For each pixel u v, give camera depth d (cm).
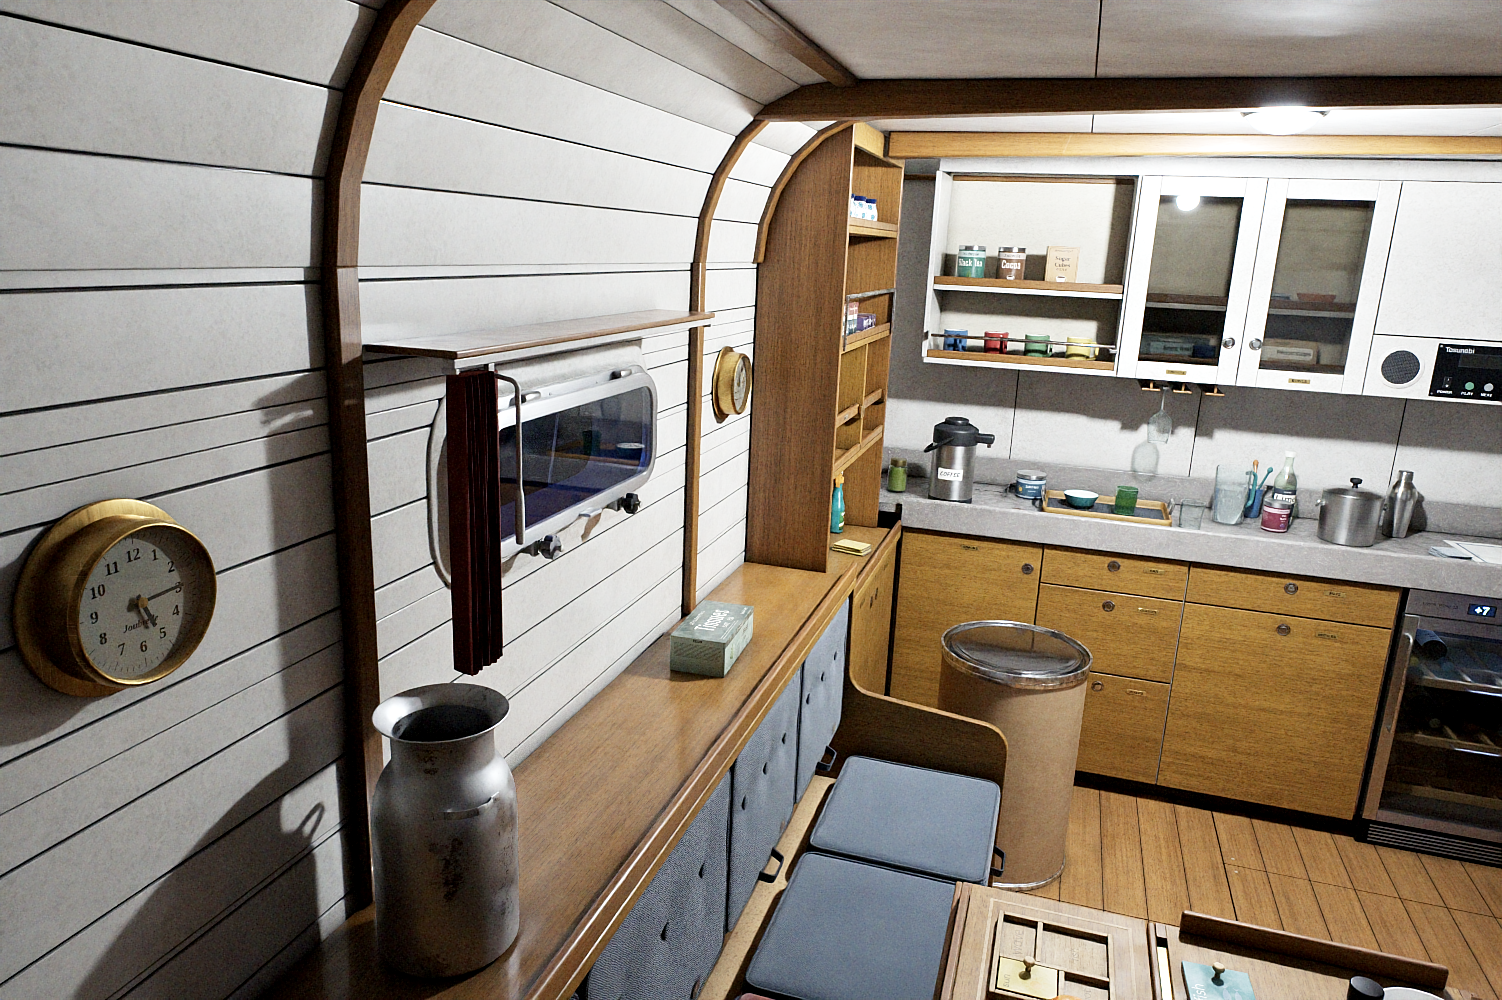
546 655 170.2
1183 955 154.2
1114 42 151.2
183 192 90.4
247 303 100.2
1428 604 296.2
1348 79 169.7
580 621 181.3
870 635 307.8
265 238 100.6
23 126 75.5
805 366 257.7
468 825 112.3
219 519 100.0
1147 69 171.3
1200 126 239.8
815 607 241.2
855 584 264.4
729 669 203.3
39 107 76.0
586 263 167.1
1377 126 227.1
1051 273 330.9
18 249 77.5
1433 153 239.2
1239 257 305.0
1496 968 262.7
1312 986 148.7
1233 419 344.8
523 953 121.0
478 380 118.9
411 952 114.7
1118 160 310.9
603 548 187.1
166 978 100.1
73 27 75.8
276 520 107.3
